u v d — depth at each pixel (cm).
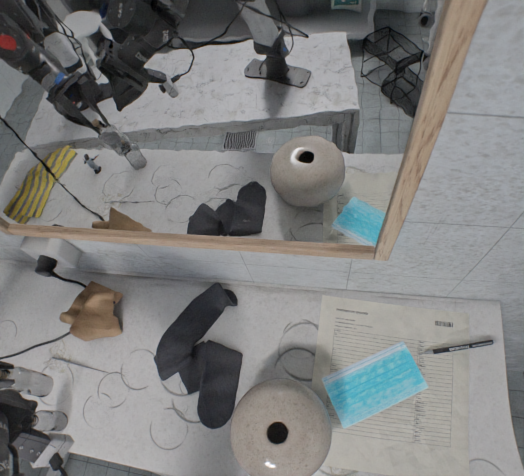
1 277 89.6
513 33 24.5
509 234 48.8
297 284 78.6
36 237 71.0
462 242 52.7
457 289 69.4
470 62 26.9
